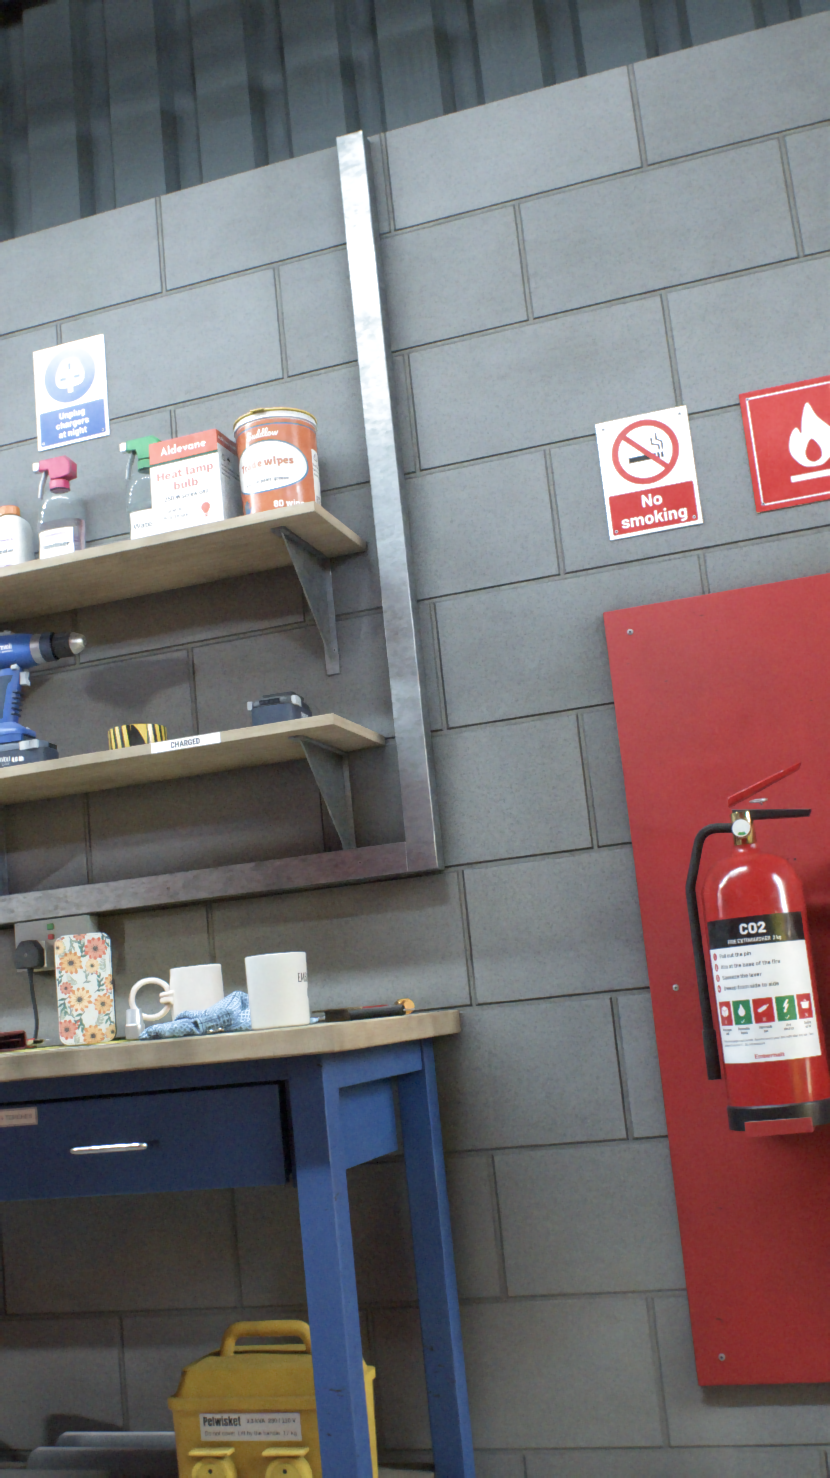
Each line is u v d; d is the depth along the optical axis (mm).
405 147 2611
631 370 2421
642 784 2302
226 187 2716
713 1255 2169
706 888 2115
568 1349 2232
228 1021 2023
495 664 2423
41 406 2771
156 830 2573
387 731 2465
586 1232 2249
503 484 2463
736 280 2387
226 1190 2440
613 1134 2257
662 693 2312
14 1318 2528
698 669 2300
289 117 2957
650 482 2381
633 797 2303
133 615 2648
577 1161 2268
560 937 2326
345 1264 1855
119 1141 1965
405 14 2902
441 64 2871
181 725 2587
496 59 2825
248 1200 2426
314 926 2457
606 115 2499
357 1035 1905
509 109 2558
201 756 2389
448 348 2529
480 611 2444
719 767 2268
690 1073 2217
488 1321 2276
